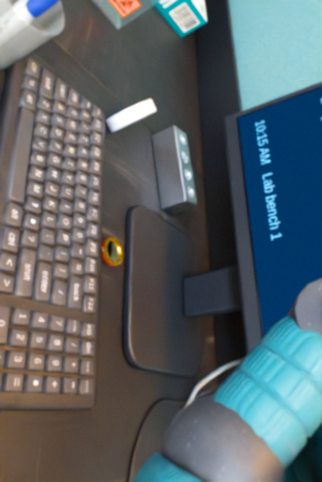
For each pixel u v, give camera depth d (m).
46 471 0.349
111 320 0.468
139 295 0.505
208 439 0.069
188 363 0.560
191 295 0.583
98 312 0.424
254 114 0.572
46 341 0.362
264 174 0.528
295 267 0.462
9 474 0.321
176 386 0.543
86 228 0.439
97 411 0.415
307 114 0.529
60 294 0.382
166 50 0.807
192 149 0.790
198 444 0.068
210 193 0.780
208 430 0.069
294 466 0.107
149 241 0.555
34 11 0.348
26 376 0.334
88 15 0.595
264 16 0.890
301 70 0.781
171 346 0.535
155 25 0.793
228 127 0.589
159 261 0.564
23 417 0.344
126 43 0.672
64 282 0.398
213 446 0.068
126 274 0.506
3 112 0.401
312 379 0.074
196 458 0.067
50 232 0.393
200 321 0.643
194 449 0.068
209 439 0.069
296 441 0.072
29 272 0.361
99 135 0.497
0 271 0.345
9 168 0.382
